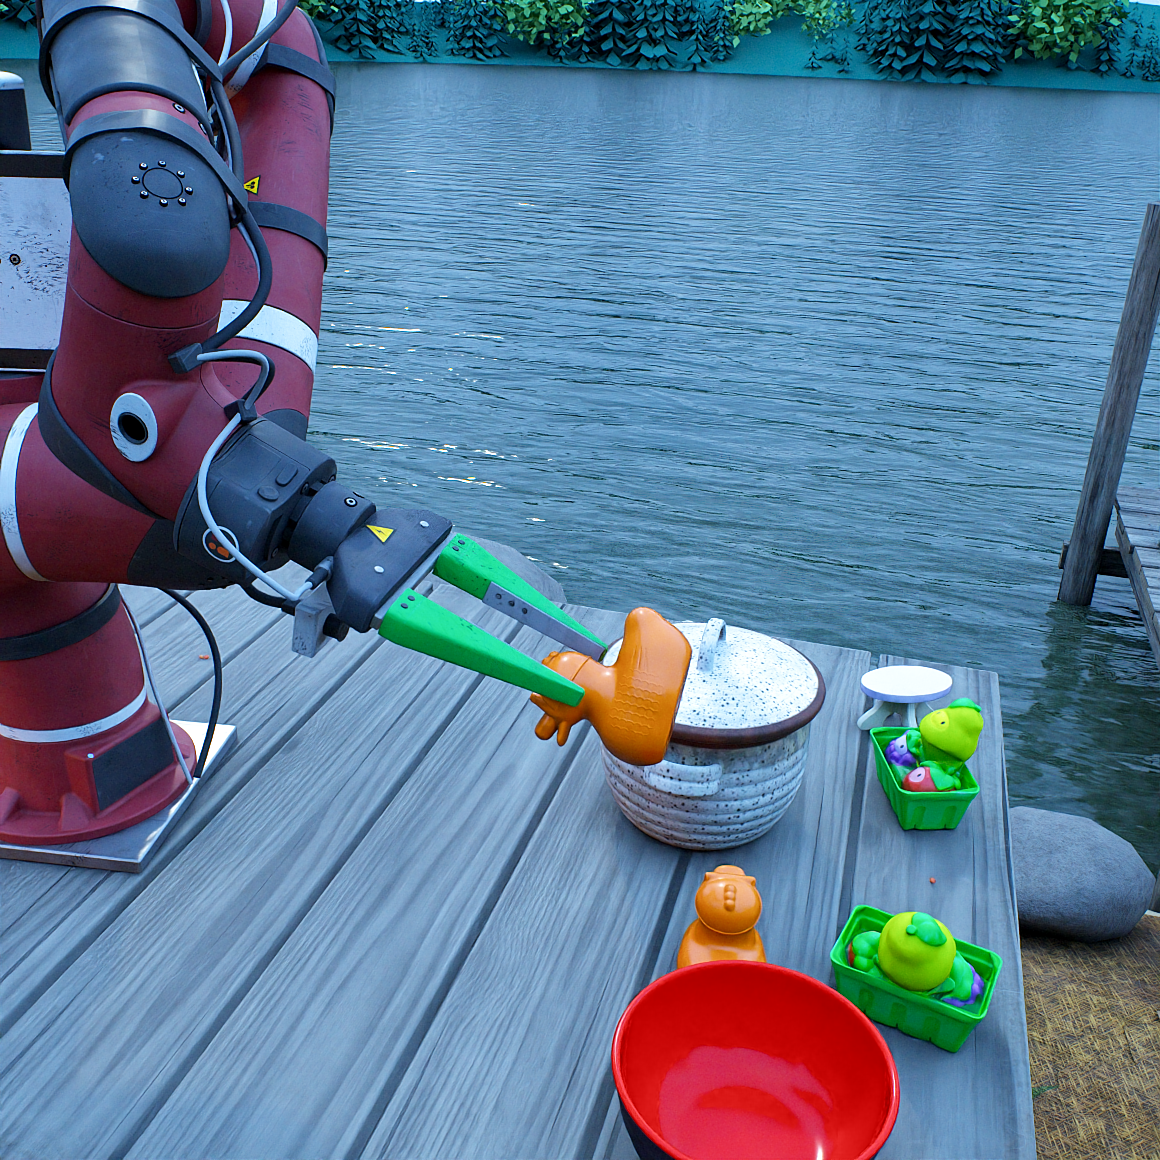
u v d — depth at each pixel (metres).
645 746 0.680
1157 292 3.172
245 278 0.871
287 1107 0.771
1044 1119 1.428
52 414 0.677
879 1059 0.734
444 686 1.288
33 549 0.823
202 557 0.670
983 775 1.163
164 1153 0.734
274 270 0.882
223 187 0.664
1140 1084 1.482
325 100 0.955
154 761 1.057
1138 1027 1.571
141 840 0.997
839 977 0.849
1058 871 1.754
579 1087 0.794
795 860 1.029
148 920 0.930
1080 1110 1.442
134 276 0.610
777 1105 0.775
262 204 0.891
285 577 1.533
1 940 0.901
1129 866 1.748
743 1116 0.766
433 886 0.980
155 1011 0.843
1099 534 3.472
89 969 0.878
